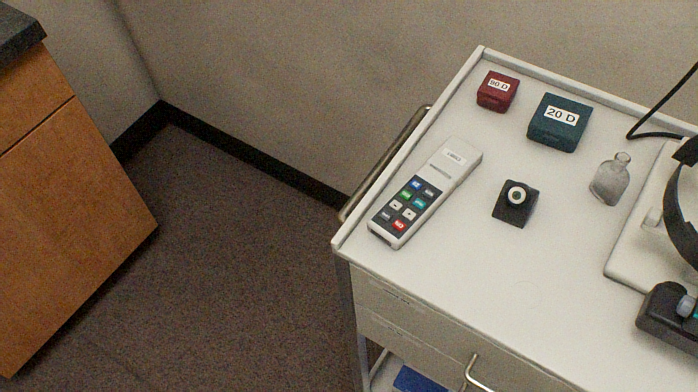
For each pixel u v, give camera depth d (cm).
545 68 98.3
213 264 172.4
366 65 123.4
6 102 112.3
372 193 79.1
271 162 183.1
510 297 71.9
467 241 76.4
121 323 163.4
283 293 166.4
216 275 170.4
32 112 117.8
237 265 171.9
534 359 67.7
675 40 82.6
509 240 76.3
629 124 86.0
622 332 69.1
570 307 71.0
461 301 71.9
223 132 186.9
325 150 159.5
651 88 90.1
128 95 183.2
